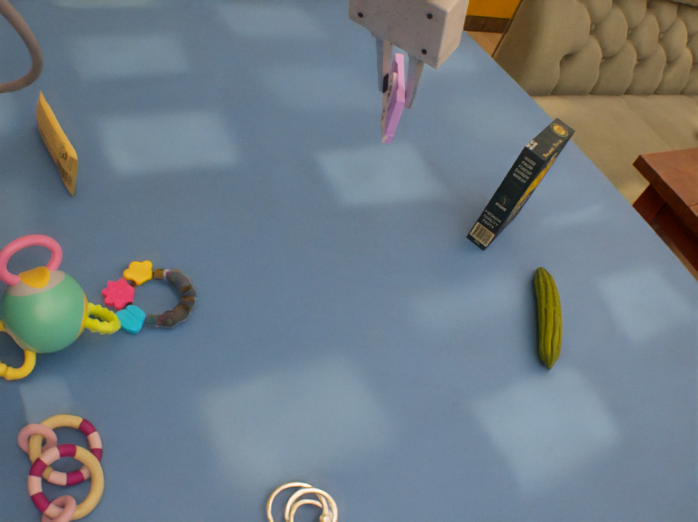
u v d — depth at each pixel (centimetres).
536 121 128.5
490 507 66.5
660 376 88.8
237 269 78.1
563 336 88.0
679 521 72.2
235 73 106.4
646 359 90.3
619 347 90.2
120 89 94.5
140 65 100.1
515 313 88.1
